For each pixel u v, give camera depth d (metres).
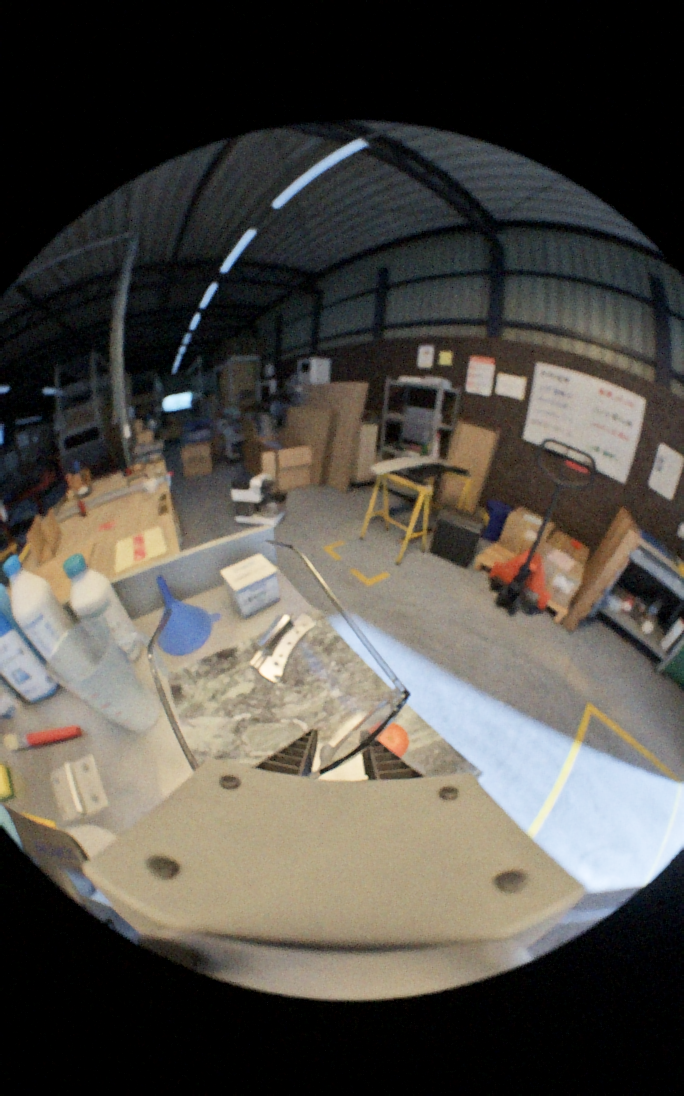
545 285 1.112
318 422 3.179
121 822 0.121
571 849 0.353
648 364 0.755
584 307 0.958
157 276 1.784
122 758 0.198
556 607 1.570
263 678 0.354
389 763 0.096
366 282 2.634
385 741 0.260
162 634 0.359
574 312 1.085
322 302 3.476
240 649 0.391
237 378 5.918
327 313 3.543
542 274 1.019
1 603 0.134
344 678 0.368
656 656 1.157
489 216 0.727
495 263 1.247
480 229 0.882
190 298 3.260
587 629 1.515
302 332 4.012
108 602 0.275
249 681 0.346
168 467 4.378
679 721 0.580
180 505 2.824
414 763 0.263
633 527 1.127
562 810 0.556
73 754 0.160
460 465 2.719
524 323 1.534
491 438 2.347
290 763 0.095
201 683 0.329
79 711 0.221
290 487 3.304
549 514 1.194
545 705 1.063
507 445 2.255
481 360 2.048
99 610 0.258
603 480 1.568
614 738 0.765
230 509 2.752
